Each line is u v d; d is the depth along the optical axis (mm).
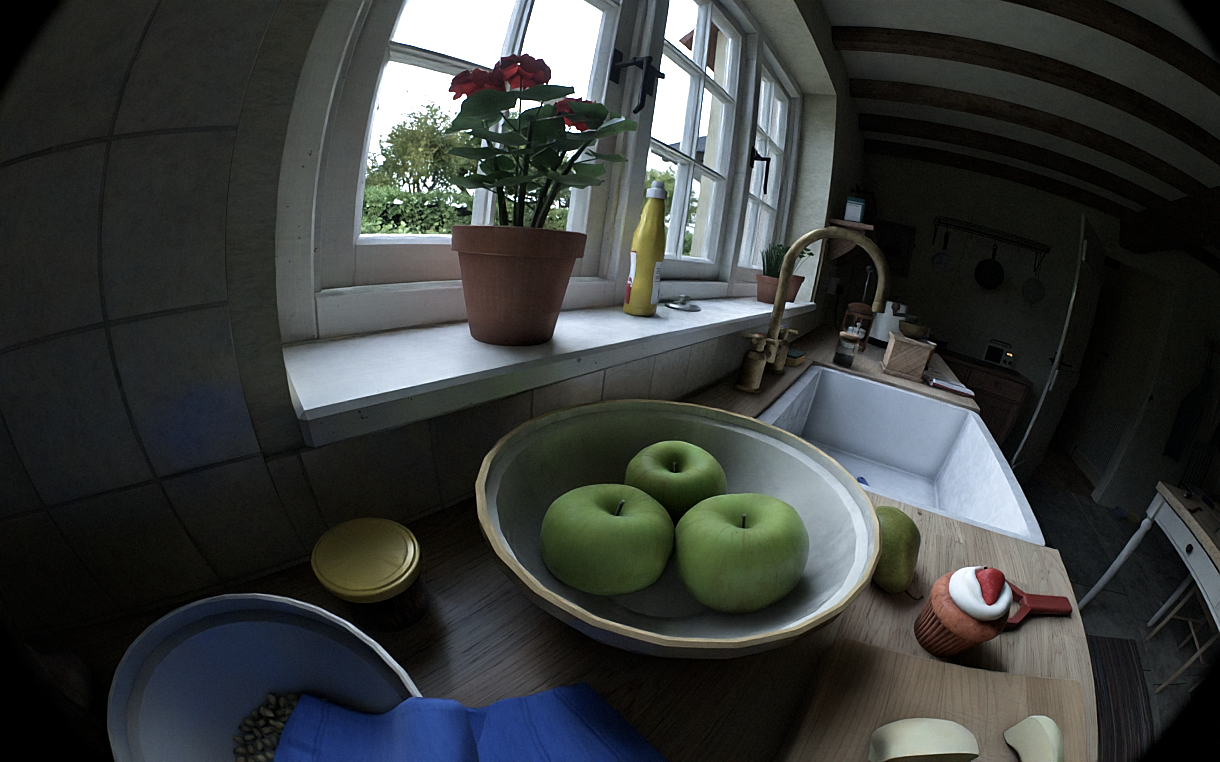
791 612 177
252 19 71
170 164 81
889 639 177
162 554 100
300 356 252
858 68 1136
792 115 1149
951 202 1886
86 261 56
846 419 925
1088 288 1139
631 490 249
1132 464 1058
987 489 459
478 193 437
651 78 511
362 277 340
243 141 114
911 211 2092
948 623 145
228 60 77
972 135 1231
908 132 1474
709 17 617
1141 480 964
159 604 87
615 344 399
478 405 300
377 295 333
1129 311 1425
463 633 181
